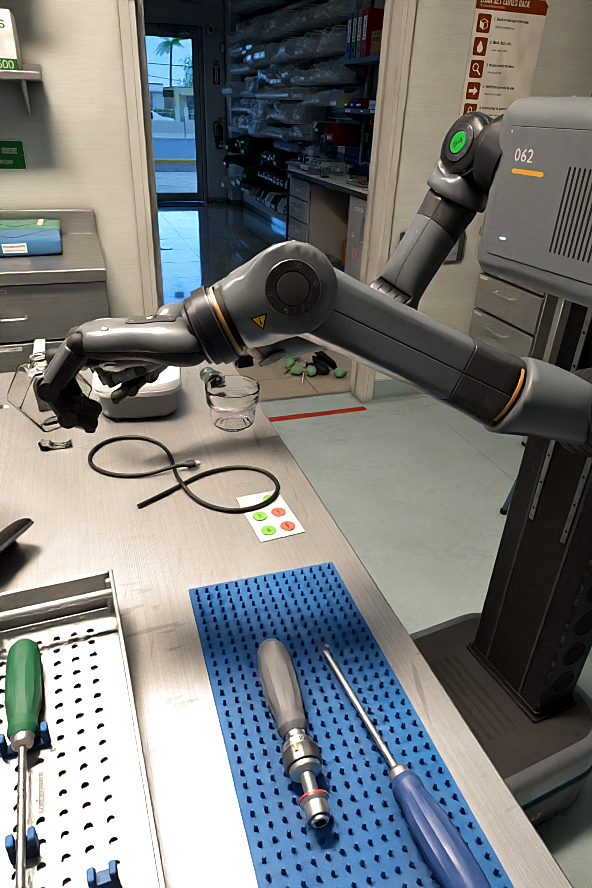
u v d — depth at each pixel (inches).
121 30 83.32
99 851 16.50
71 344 18.26
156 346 18.19
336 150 234.85
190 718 20.35
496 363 21.56
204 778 18.56
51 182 89.69
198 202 379.05
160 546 28.20
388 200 107.78
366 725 19.51
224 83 351.08
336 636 23.65
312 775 17.65
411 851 16.85
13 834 16.80
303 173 195.31
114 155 90.70
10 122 84.56
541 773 46.67
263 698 21.04
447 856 15.57
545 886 16.30
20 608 21.89
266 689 20.29
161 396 38.80
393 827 17.40
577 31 104.85
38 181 89.08
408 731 20.13
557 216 30.93
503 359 21.57
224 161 350.65
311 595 25.59
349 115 204.87
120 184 92.84
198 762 19.00
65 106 85.77
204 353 18.78
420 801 16.84
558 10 102.05
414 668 22.54
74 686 21.29
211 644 22.85
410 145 104.79
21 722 18.53
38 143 86.82
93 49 83.69
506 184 33.64
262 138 312.98
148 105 94.65
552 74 107.07
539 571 47.04
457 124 37.00
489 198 35.16
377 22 178.93
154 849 14.88
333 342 21.23
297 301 17.91
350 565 27.52
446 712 20.93
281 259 17.82
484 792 18.50
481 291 118.32
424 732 20.12
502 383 21.75
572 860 50.18
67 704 20.47
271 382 135.24
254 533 29.32
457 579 80.08
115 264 98.20
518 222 33.33
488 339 118.17
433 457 108.37
